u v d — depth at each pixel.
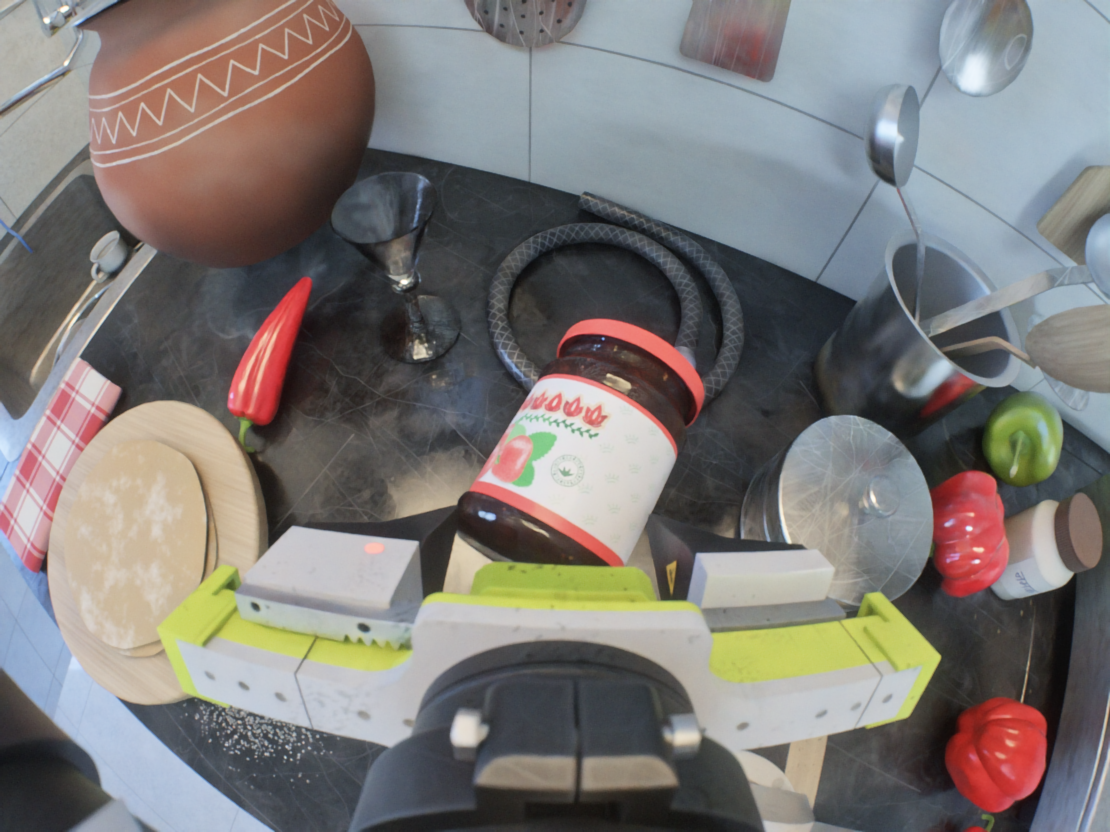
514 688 0.053
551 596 0.086
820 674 0.089
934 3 0.175
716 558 0.121
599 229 0.418
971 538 0.246
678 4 0.264
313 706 0.085
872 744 0.246
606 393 0.181
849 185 0.328
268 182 0.262
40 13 0.221
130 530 0.254
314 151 0.274
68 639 0.214
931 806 0.214
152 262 0.420
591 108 0.371
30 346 0.548
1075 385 0.143
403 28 0.347
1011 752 0.169
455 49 0.356
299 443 0.336
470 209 0.449
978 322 0.283
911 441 0.355
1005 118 0.207
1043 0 0.121
